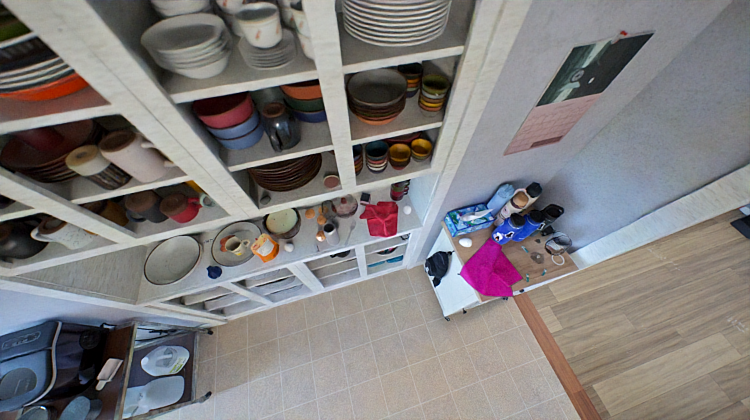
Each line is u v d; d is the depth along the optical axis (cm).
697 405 164.1
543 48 63.9
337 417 162.4
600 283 206.4
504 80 69.2
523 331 188.1
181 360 160.3
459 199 127.5
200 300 146.6
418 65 79.4
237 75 53.0
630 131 98.8
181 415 163.5
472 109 72.7
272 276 153.8
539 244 133.9
